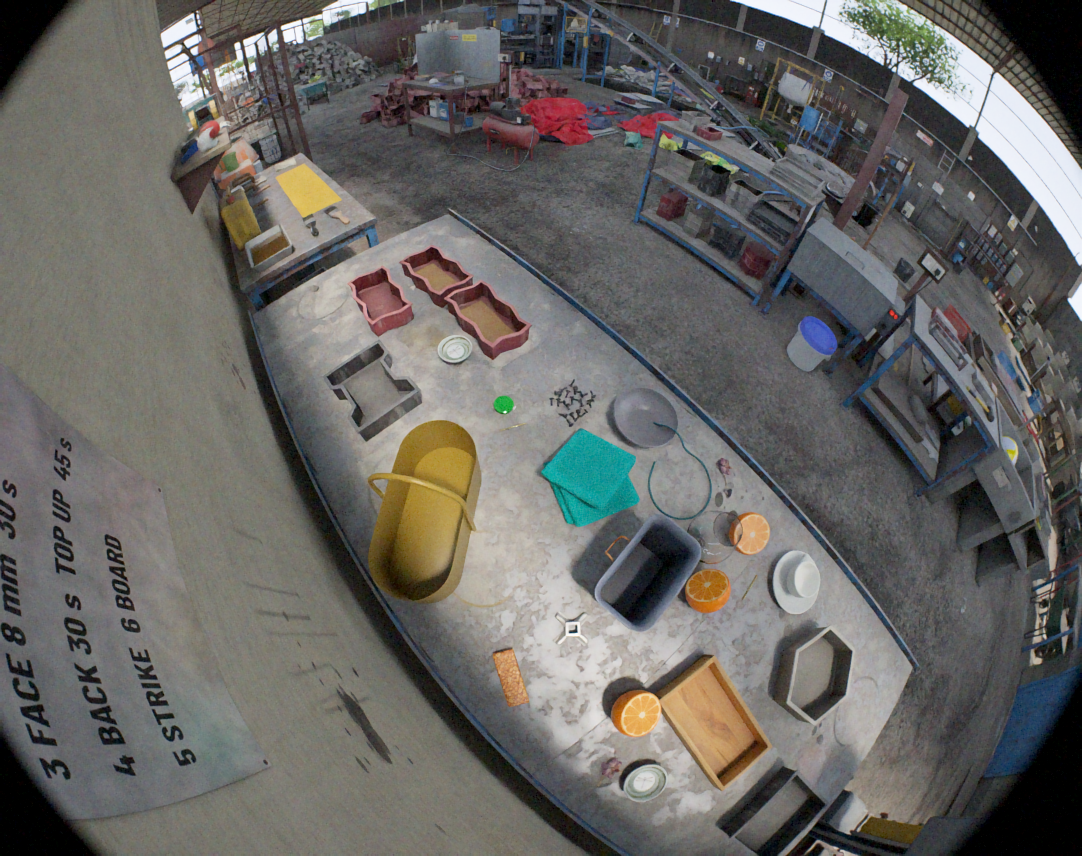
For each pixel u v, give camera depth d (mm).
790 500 802
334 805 174
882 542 1491
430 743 444
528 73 5077
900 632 1186
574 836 452
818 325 2020
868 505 1618
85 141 167
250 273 1163
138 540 194
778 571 719
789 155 4597
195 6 1286
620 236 2721
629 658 650
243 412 703
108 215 276
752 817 368
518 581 732
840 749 452
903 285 2906
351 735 299
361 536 761
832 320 2436
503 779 523
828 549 741
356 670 449
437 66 3370
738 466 878
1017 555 801
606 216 2877
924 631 1145
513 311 1028
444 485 827
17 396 85
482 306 1117
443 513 794
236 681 209
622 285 2399
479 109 4551
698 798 459
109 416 220
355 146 3894
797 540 772
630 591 721
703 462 882
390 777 282
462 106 4300
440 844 217
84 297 206
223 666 207
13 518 58
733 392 1986
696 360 2093
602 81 7151
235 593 307
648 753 535
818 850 434
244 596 321
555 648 662
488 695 607
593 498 739
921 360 2347
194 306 642
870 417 1948
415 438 780
